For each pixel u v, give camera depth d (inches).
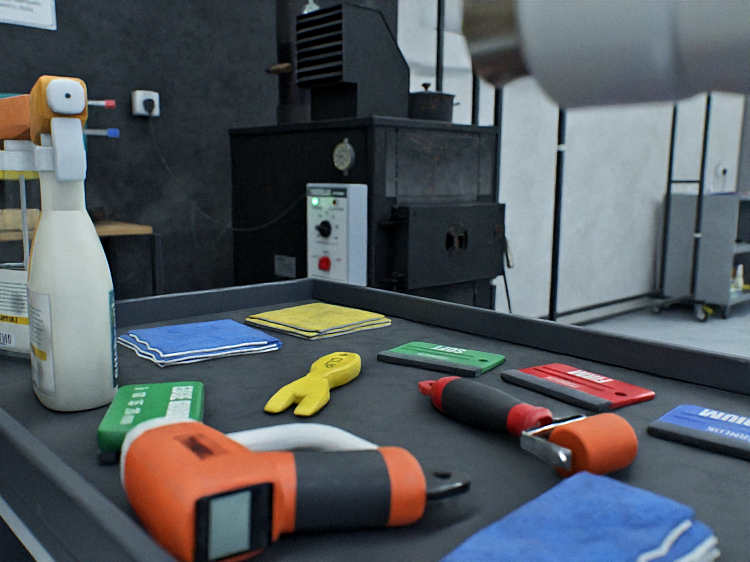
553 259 110.59
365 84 79.41
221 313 34.26
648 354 24.26
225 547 11.88
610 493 13.50
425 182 82.76
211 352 25.80
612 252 199.56
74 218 20.44
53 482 13.06
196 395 18.78
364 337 29.37
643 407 20.76
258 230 95.49
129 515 14.01
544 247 176.03
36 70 91.53
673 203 208.11
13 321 24.69
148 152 102.84
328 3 121.84
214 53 108.22
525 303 173.22
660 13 7.35
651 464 16.67
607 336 25.35
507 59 9.24
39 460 13.88
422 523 13.72
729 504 14.72
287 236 90.51
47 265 19.60
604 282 198.48
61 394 19.76
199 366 24.78
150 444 13.45
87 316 19.69
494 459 16.83
